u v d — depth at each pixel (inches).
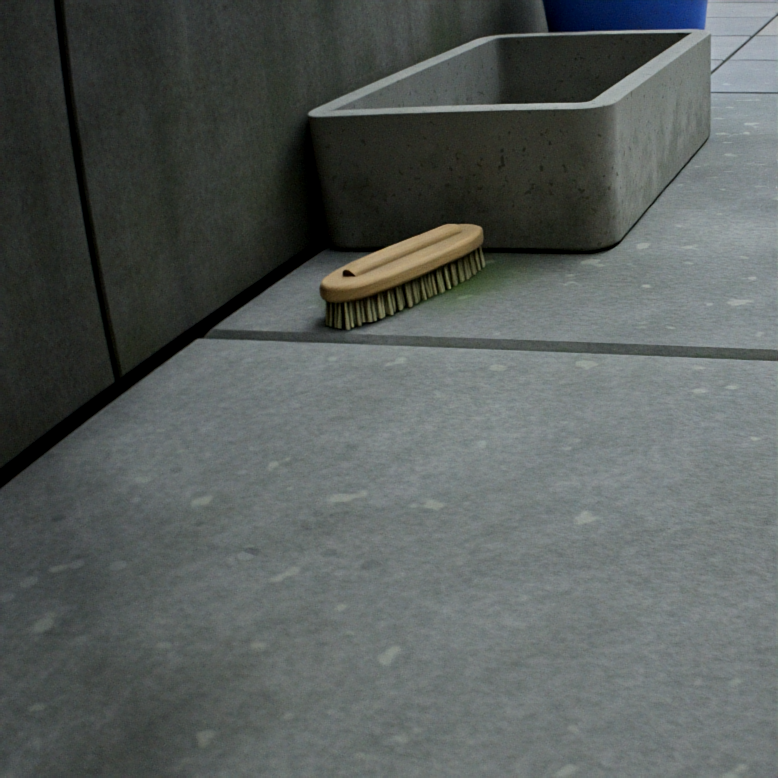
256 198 38.26
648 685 19.34
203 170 35.00
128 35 30.42
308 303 37.00
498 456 26.98
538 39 55.61
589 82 55.96
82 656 19.87
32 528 24.16
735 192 46.81
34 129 26.95
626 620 21.05
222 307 43.04
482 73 54.42
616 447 27.22
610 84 55.81
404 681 19.49
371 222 41.09
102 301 30.66
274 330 34.92
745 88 67.75
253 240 38.28
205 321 41.74
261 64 37.75
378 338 34.18
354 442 27.83
